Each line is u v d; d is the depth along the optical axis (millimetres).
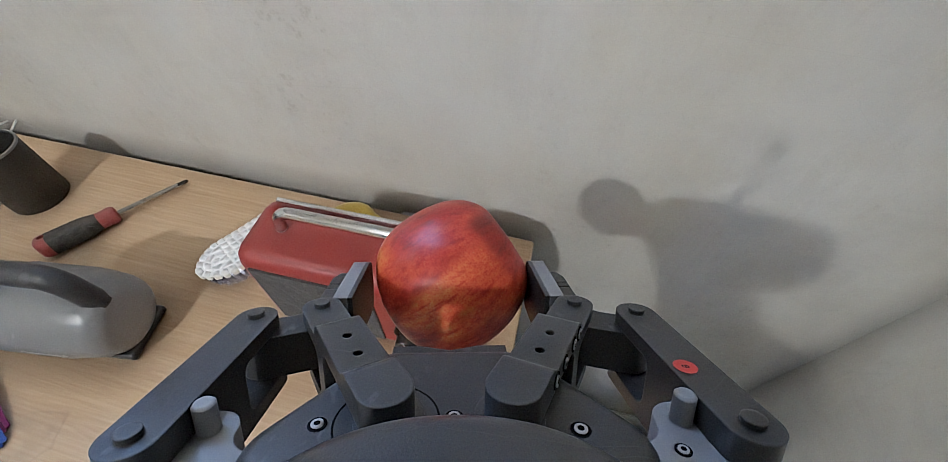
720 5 325
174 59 522
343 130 546
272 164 648
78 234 575
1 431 440
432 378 98
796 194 446
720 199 478
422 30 406
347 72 469
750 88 370
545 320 113
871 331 600
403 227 168
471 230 155
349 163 598
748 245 525
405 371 87
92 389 473
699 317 686
